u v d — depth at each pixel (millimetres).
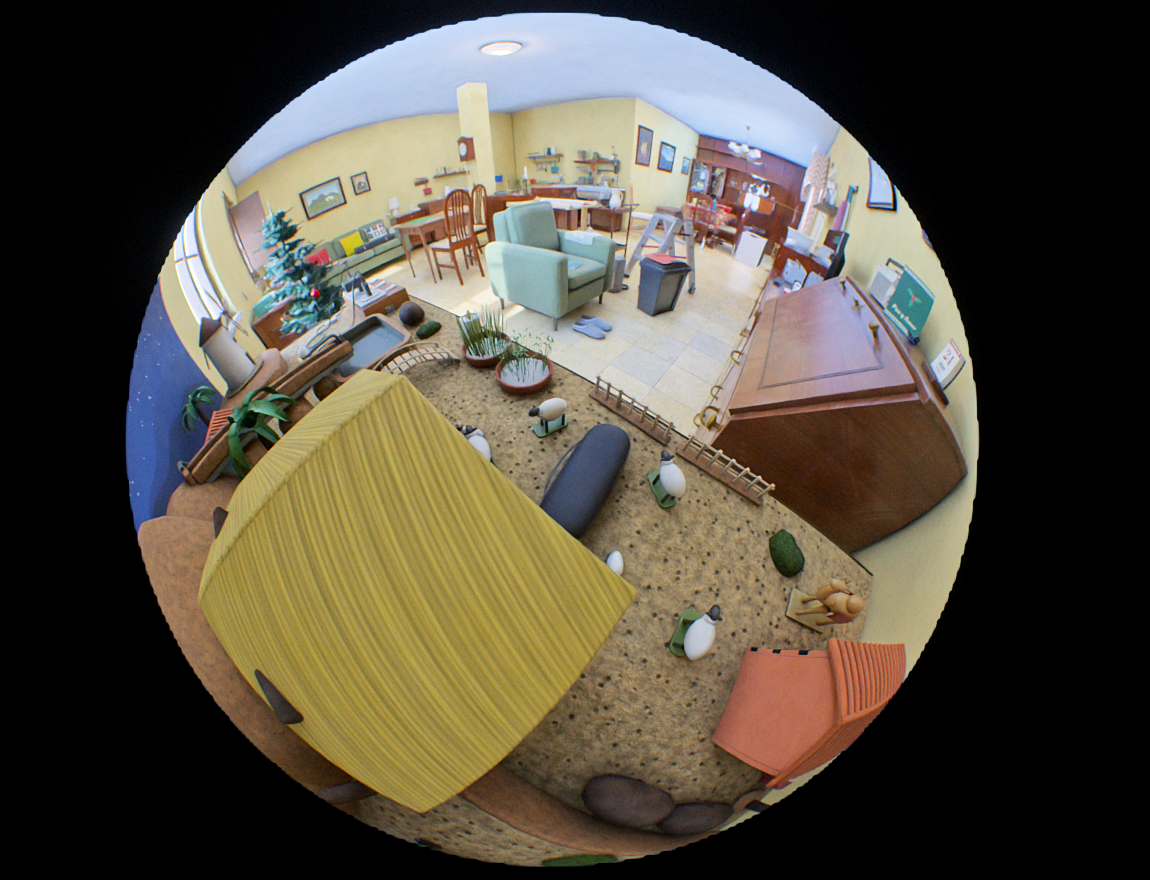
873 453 218
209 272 462
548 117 2949
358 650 73
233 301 726
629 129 2539
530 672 90
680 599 228
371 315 517
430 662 81
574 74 1368
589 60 953
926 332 185
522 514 116
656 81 1245
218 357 308
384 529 96
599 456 284
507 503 116
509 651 92
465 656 86
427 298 2429
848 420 236
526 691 86
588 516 249
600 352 1739
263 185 1199
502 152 3798
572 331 1900
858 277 622
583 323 1877
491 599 99
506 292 1873
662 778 113
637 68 994
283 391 281
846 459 262
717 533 265
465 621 92
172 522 66
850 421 234
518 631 96
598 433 307
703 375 1607
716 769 105
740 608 213
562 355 1722
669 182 3970
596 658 200
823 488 318
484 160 2500
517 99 2310
